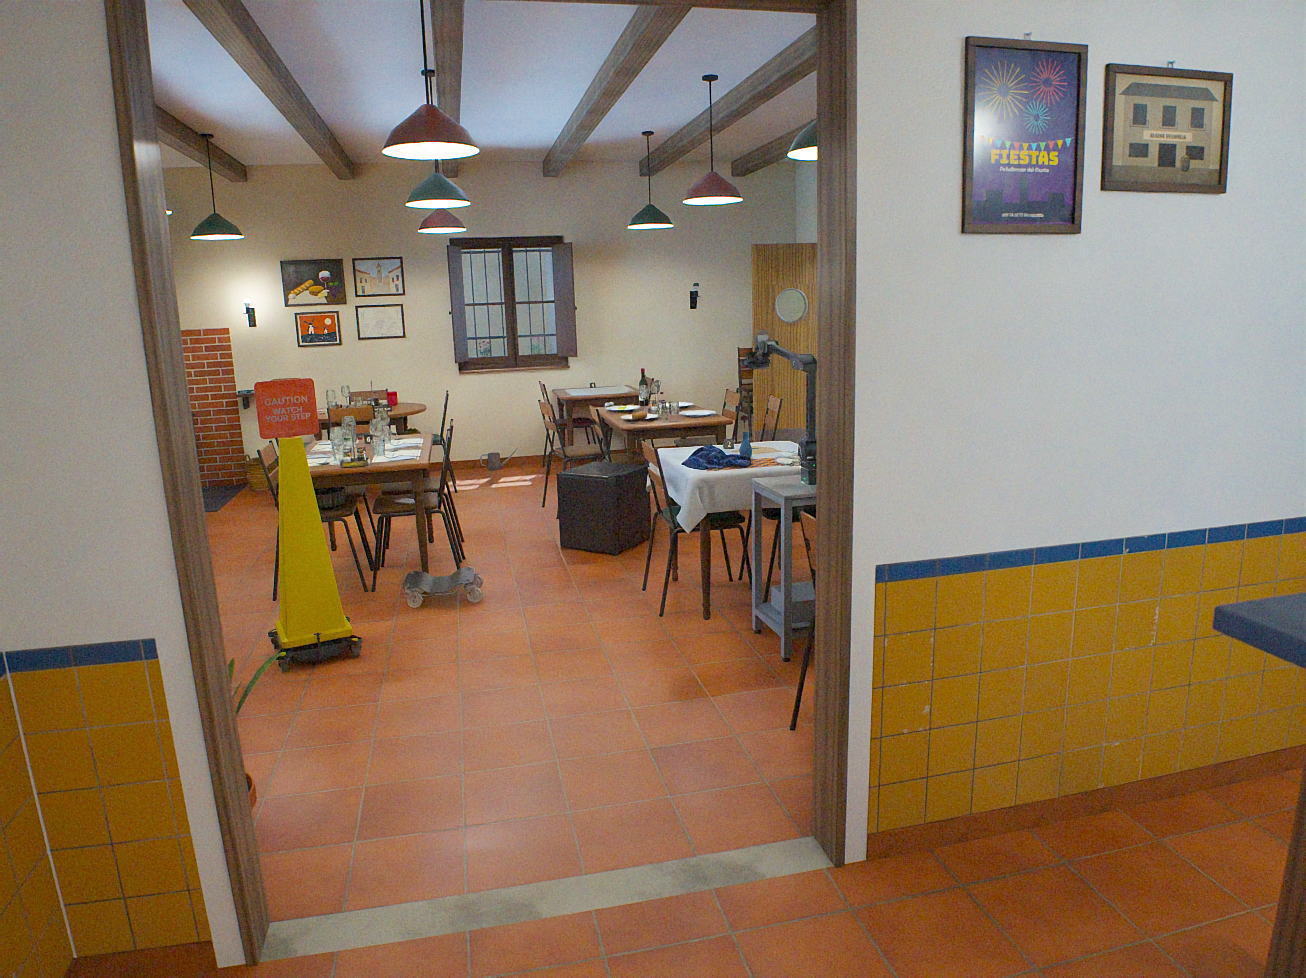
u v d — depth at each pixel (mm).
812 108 6288
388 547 5833
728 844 2535
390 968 2071
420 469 4789
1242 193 2287
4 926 1705
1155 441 2378
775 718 3300
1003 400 2243
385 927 2217
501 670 3821
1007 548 2335
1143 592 2468
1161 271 2276
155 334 1759
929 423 2207
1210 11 2160
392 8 3854
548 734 3234
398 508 4920
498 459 8522
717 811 2705
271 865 2479
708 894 2317
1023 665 2420
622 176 8451
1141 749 2587
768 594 4695
